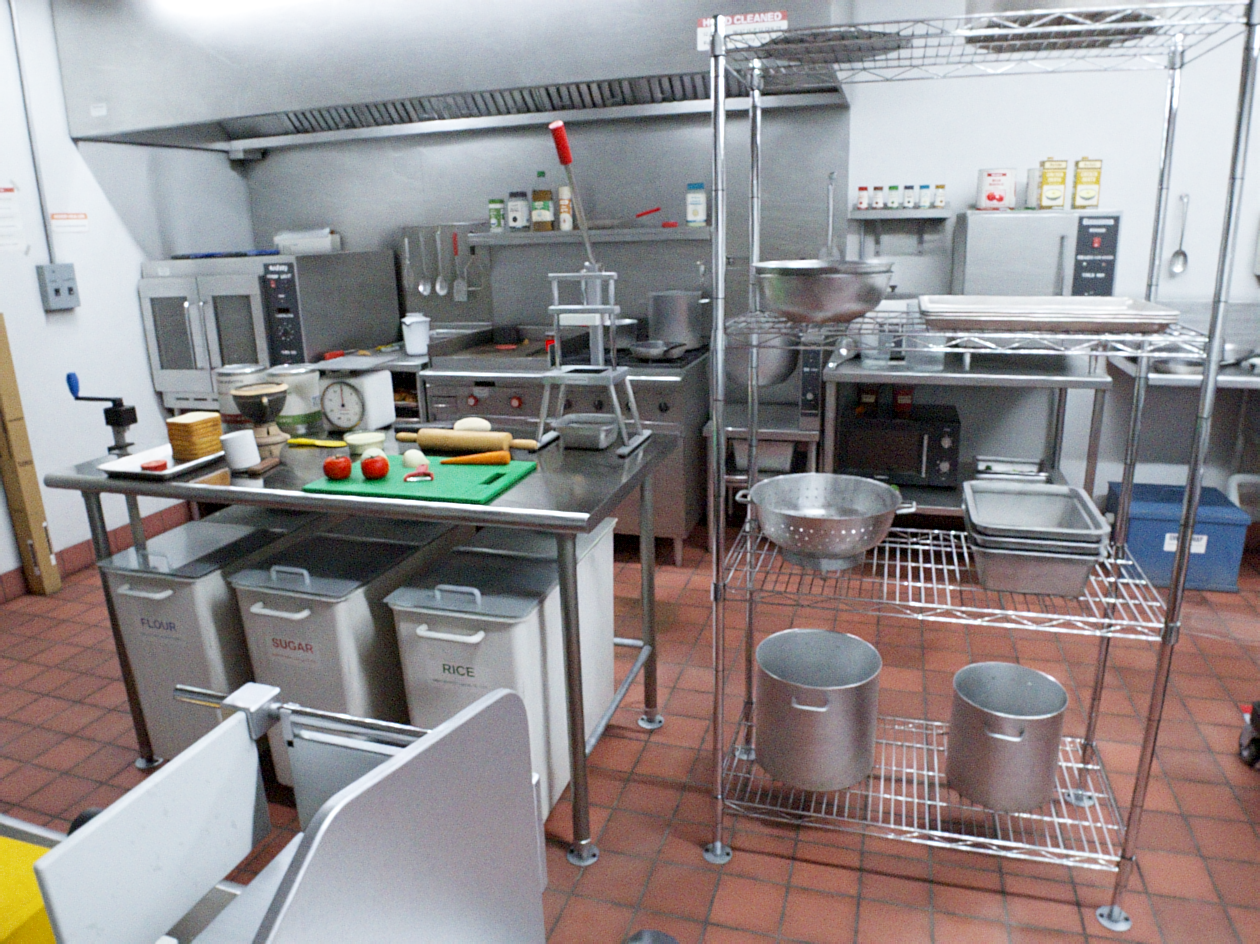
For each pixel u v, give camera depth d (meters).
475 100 4.138
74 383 2.387
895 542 3.999
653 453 2.173
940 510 3.363
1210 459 3.718
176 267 4.065
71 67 3.618
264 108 3.387
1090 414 3.823
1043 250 3.021
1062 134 3.554
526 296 4.401
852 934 1.770
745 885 1.922
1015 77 3.549
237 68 3.375
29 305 3.605
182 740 2.254
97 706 2.735
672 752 2.437
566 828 2.131
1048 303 1.818
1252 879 1.846
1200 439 1.463
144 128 3.605
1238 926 1.720
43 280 3.621
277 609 2.004
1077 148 3.551
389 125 4.353
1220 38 3.282
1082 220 2.990
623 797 2.246
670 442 2.323
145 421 4.252
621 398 3.609
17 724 2.629
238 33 3.331
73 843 0.456
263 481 2.023
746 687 2.352
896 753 2.393
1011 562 1.706
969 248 3.095
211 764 0.556
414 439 2.279
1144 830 2.030
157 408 4.321
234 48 3.355
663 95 3.855
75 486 2.116
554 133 1.946
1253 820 2.036
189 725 2.227
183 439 2.216
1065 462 3.912
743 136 3.949
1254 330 3.483
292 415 2.559
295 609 1.984
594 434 2.203
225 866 0.571
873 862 1.977
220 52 3.378
